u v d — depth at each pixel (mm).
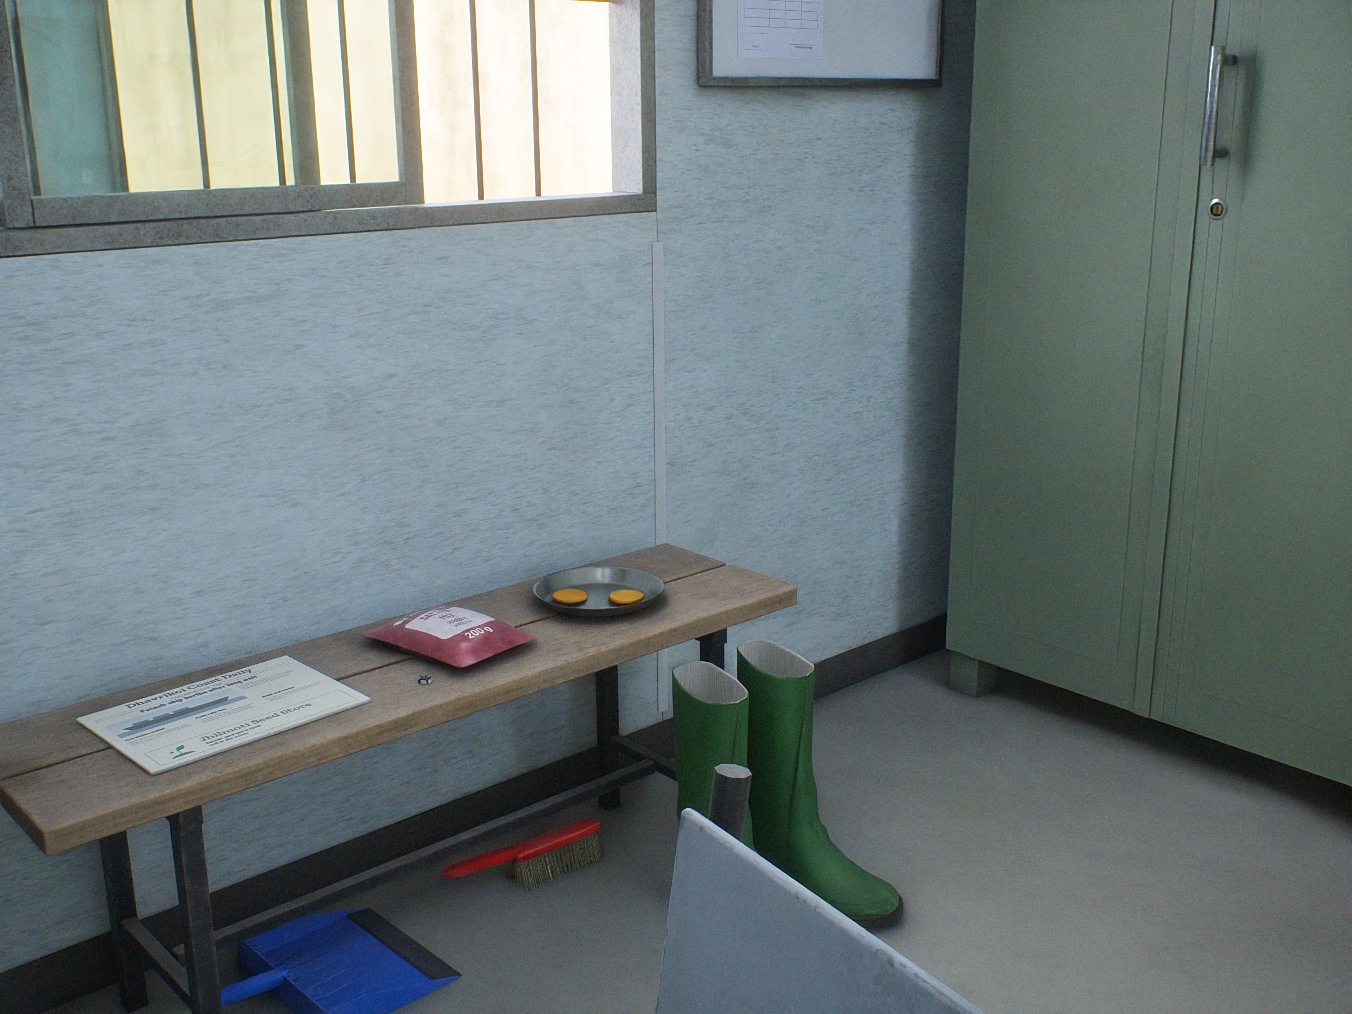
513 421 2217
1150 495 2454
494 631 1937
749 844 2046
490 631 1934
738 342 2514
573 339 2264
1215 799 2438
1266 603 2329
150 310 1798
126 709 1759
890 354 2805
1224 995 1903
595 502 2365
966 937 2040
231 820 2024
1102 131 2389
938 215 2818
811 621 2808
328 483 2020
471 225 2093
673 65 2288
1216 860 2242
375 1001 1859
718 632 2118
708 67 2305
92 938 1916
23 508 1742
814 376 2668
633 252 2311
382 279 2012
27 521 1749
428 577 2169
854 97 2587
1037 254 2530
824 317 2653
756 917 742
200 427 1874
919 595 3034
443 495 2157
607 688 2354
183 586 1903
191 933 1631
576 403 2295
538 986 1934
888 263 2745
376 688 1829
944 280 2873
